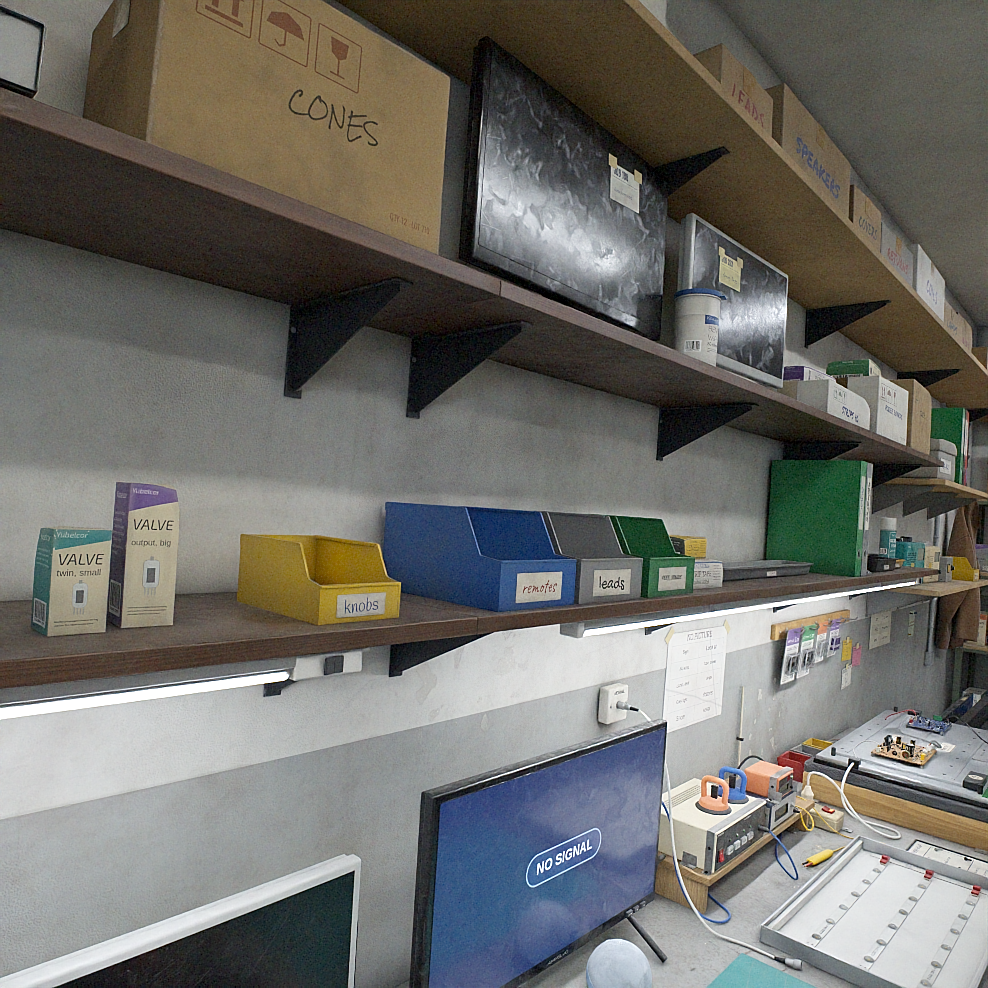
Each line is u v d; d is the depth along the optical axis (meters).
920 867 1.532
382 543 1.021
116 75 0.617
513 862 0.987
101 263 0.737
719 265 1.428
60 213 0.621
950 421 2.738
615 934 1.239
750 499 1.910
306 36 0.630
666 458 1.583
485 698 1.189
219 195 0.566
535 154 0.998
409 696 1.069
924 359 2.654
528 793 1.004
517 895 0.996
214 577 0.842
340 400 0.961
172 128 0.554
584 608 0.941
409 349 1.043
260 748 0.893
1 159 0.516
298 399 0.914
